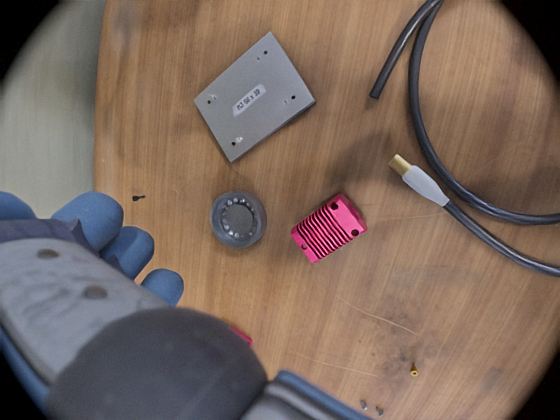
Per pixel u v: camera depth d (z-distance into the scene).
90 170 0.293
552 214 0.146
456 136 0.161
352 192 0.192
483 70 0.147
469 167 0.162
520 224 0.158
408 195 0.179
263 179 0.214
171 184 0.246
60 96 0.237
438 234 0.178
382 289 0.200
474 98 0.152
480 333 0.181
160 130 0.237
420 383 0.206
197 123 0.223
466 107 0.155
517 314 0.169
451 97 0.157
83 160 0.282
